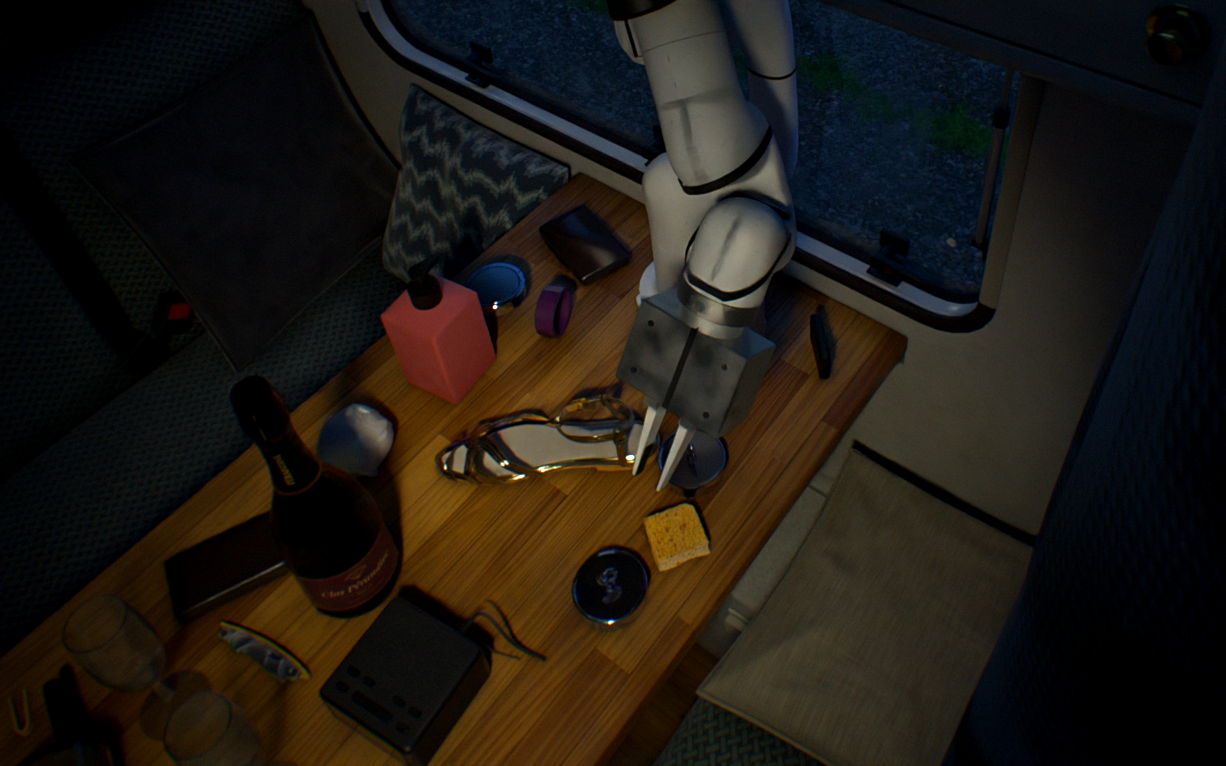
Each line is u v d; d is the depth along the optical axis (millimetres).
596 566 1077
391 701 955
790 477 1159
